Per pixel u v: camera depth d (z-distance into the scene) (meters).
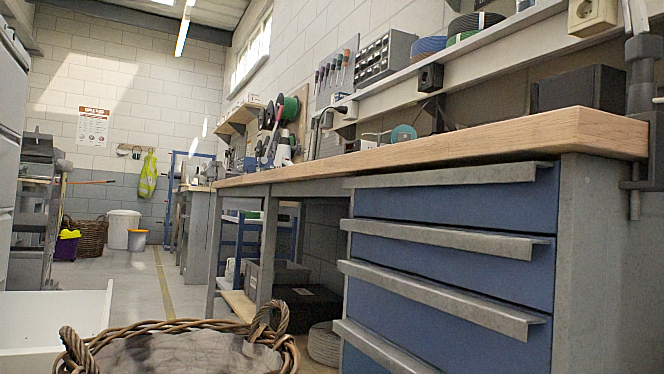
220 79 7.337
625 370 0.502
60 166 2.599
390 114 2.126
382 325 0.800
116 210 6.073
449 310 0.586
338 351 1.552
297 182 1.348
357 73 2.181
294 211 3.334
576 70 0.905
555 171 0.492
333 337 1.599
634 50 0.503
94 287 3.467
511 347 0.526
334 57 2.823
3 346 1.753
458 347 0.611
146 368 1.184
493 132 0.532
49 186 6.302
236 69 6.589
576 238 0.469
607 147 0.447
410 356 0.713
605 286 0.487
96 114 6.562
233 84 6.575
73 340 0.817
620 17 0.862
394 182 0.743
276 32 4.334
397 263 0.773
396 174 0.740
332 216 2.660
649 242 0.524
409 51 1.931
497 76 1.465
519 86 1.392
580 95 0.892
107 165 6.615
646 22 0.500
